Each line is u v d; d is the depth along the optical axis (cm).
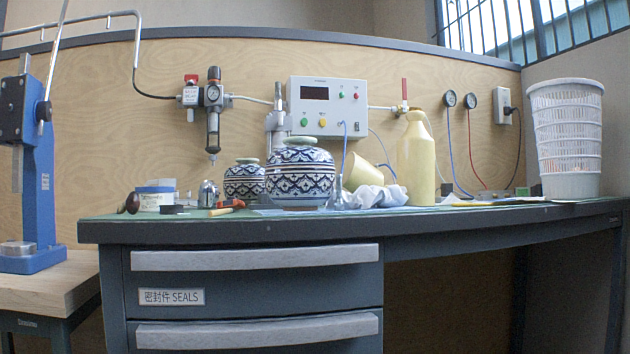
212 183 93.2
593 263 112.3
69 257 93.2
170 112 118.6
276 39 127.6
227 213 70.1
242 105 124.5
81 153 110.5
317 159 68.5
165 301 58.7
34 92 70.3
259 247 62.3
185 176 119.6
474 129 146.5
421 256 70.7
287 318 64.0
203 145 121.2
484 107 148.1
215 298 61.1
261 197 90.3
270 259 60.0
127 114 114.9
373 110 135.7
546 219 75.3
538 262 144.9
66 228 108.6
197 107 117.8
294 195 67.9
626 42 91.7
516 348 143.1
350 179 114.9
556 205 76.3
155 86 117.4
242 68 124.7
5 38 241.0
